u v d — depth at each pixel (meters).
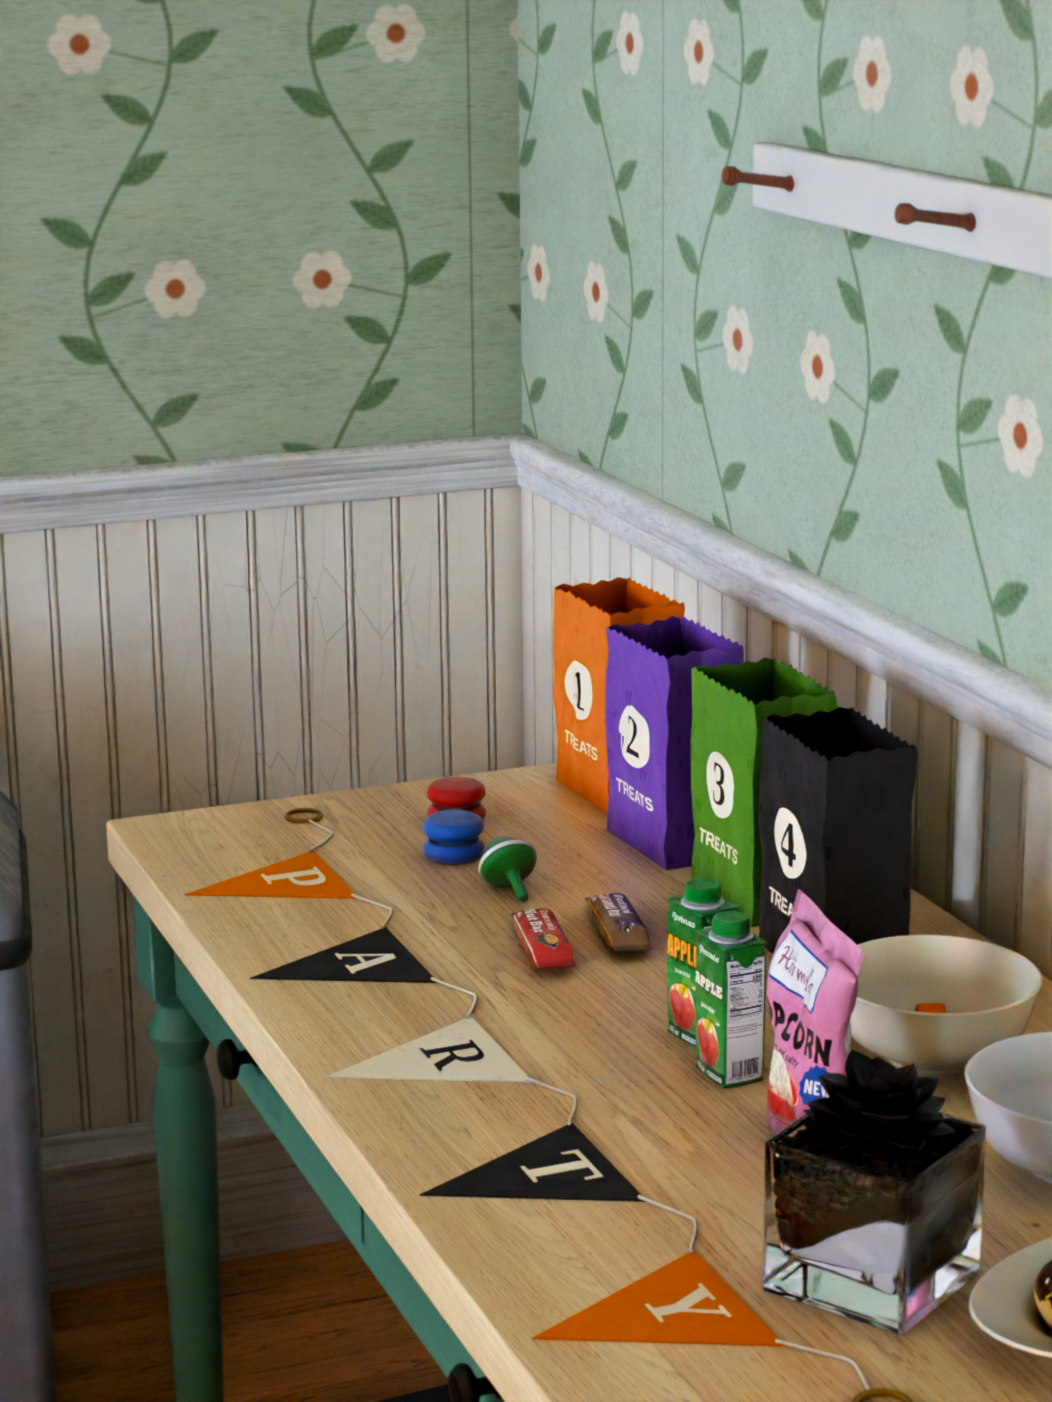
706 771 2.360
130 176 2.999
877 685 2.472
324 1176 2.146
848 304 2.451
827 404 2.510
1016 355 2.196
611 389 2.977
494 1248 1.774
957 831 2.365
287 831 2.556
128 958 3.232
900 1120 1.654
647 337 2.872
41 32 2.926
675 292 2.794
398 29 3.064
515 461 3.227
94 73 2.957
